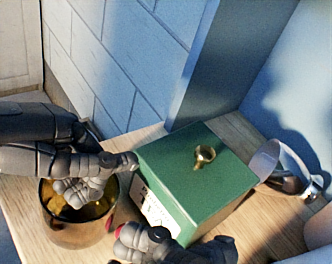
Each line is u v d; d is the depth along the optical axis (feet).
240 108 1.888
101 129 3.966
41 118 0.652
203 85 1.474
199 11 2.002
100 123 3.935
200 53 1.278
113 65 3.191
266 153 1.588
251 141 1.752
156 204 1.146
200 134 1.266
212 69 1.416
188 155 1.177
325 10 1.335
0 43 4.554
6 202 1.204
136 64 2.819
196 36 1.263
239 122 1.836
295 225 1.447
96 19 3.206
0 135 0.599
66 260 1.117
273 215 1.455
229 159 1.212
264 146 1.571
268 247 1.339
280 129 1.696
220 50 1.342
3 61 4.784
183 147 1.198
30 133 0.627
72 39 3.895
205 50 1.282
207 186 1.103
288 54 1.532
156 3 2.348
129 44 2.818
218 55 1.361
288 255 1.337
